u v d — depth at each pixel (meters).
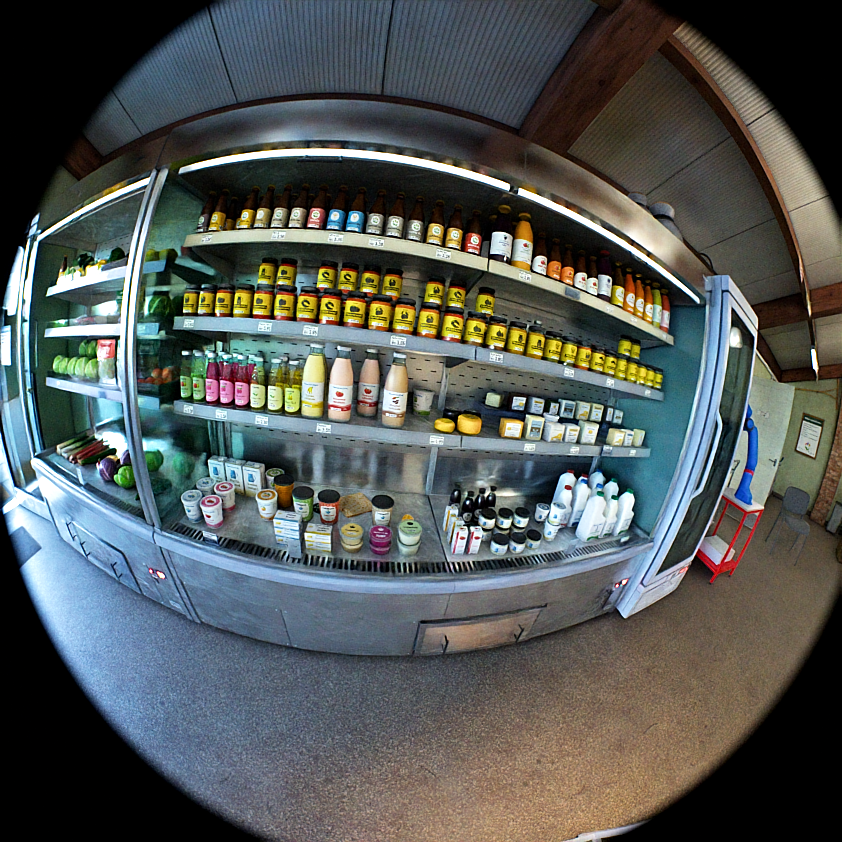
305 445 1.298
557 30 0.441
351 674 0.842
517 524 1.164
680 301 1.036
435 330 0.909
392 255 0.886
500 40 0.590
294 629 0.832
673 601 1.221
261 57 0.535
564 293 0.931
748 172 0.567
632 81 0.557
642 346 1.325
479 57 0.721
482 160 0.566
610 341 1.488
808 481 1.898
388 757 0.498
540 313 1.366
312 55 0.639
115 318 0.659
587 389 1.528
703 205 1.122
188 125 0.337
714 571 1.267
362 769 0.427
